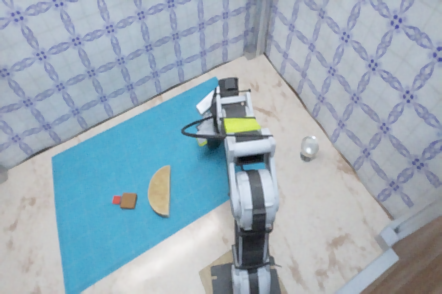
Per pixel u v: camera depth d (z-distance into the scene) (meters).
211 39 0.961
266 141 0.407
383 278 1.371
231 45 1.021
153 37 0.836
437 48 0.490
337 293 0.649
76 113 0.872
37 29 0.655
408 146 0.607
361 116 0.713
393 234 0.674
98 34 0.736
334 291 0.648
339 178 0.798
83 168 0.856
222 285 0.647
